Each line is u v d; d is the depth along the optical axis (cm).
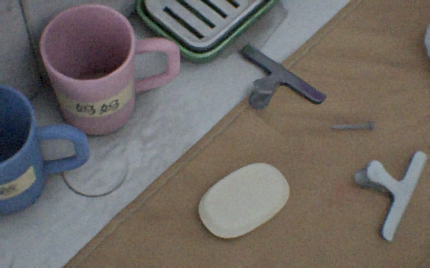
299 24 83.7
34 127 66.6
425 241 74.0
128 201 74.9
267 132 78.1
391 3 85.1
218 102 79.6
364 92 80.4
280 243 73.5
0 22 68.1
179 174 76.1
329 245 73.6
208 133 78.0
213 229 72.2
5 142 75.6
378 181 74.3
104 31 74.4
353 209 75.0
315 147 77.7
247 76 80.9
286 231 74.1
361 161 77.3
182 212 74.5
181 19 82.2
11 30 70.0
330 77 81.1
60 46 74.0
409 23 84.1
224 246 73.3
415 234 74.3
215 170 76.4
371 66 81.7
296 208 75.0
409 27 83.9
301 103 79.7
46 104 78.9
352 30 83.5
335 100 80.0
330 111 79.5
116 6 80.6
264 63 80.6
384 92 80.5
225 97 79.8
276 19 83.9
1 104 70.4
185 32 81.2
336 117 79.2
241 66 81.4
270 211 72.8
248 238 73.6
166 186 75.5
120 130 78.0
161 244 72.9
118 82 70.4
